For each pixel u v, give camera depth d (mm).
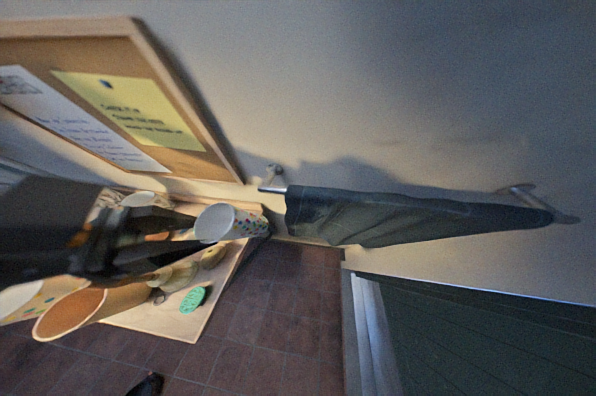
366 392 636
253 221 225
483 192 220
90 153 260
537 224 151
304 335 776
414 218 193
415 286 502
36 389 638
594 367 210
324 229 356
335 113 140
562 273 182
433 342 437
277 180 276
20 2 100
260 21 92
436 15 80
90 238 117
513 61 92
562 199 192
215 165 240
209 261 288
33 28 103
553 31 80
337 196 172
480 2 75
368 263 669
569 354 230
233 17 92
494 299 303
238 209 204
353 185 254
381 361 636
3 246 73
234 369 685
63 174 422
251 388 644
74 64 123
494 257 247
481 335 335
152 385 607
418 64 100
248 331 786
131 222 154
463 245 297
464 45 89
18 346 737
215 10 90
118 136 205
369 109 132
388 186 242
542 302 246
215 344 748
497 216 155
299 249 1156
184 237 356
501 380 293
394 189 247
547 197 205
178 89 128
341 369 686
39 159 346
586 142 132
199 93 141
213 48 108
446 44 90
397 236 290
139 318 238
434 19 82
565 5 72
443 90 111
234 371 681
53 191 88
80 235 111
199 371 680
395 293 633
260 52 106
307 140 176
